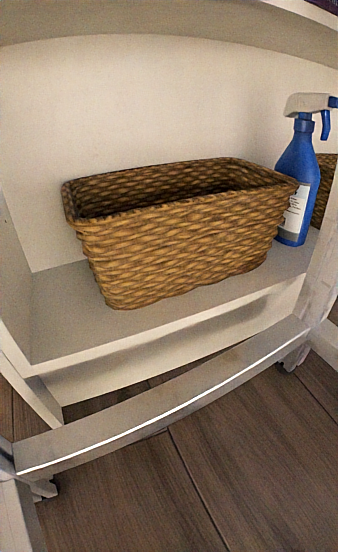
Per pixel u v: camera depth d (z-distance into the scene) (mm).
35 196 339
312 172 356
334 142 507
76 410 379
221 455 317
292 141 362
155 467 307
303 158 355
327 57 315
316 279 306
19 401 384
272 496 261
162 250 278
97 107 307
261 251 362
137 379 417
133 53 282
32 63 242
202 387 271
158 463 312
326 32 199
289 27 210
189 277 329
